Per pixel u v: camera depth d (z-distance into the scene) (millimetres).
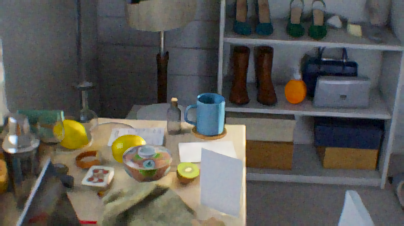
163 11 2397
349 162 3030
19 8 1942
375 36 2753
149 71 3190
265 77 2959
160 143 1741
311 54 3055
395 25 2846
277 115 2977
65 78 2547
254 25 2896
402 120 3228
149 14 2389
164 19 2412
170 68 3177
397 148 3281
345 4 2942
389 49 2711
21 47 1983
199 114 1777
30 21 2058
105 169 1595
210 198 1472
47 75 2289
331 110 2871
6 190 1509
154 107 2296
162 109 2283
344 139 2981
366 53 3038
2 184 1486
